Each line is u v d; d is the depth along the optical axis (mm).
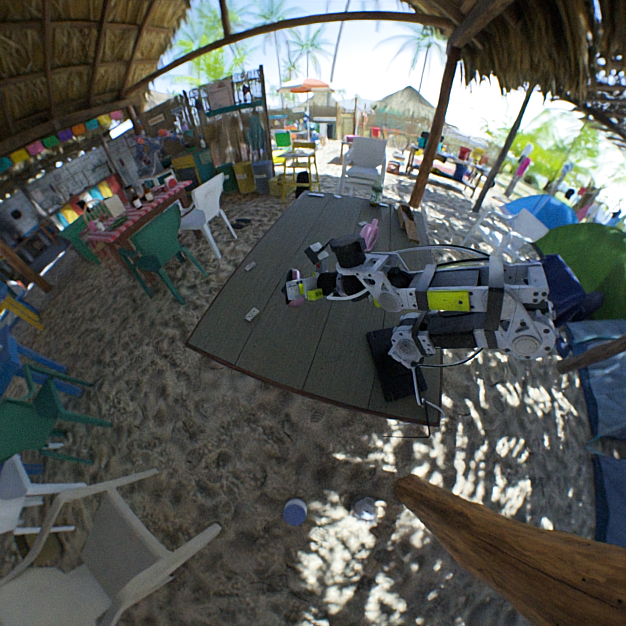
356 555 573
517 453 753
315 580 489
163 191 1547
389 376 475
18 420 329
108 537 303
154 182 2952
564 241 1652
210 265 1891
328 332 569
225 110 2062
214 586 425
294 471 884
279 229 893
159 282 1782
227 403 1115
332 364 512
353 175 2004
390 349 450
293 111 6133
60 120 1061
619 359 610
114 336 1383
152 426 972
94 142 3759
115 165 2991
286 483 839
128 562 263
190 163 2574
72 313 1566
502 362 1170
